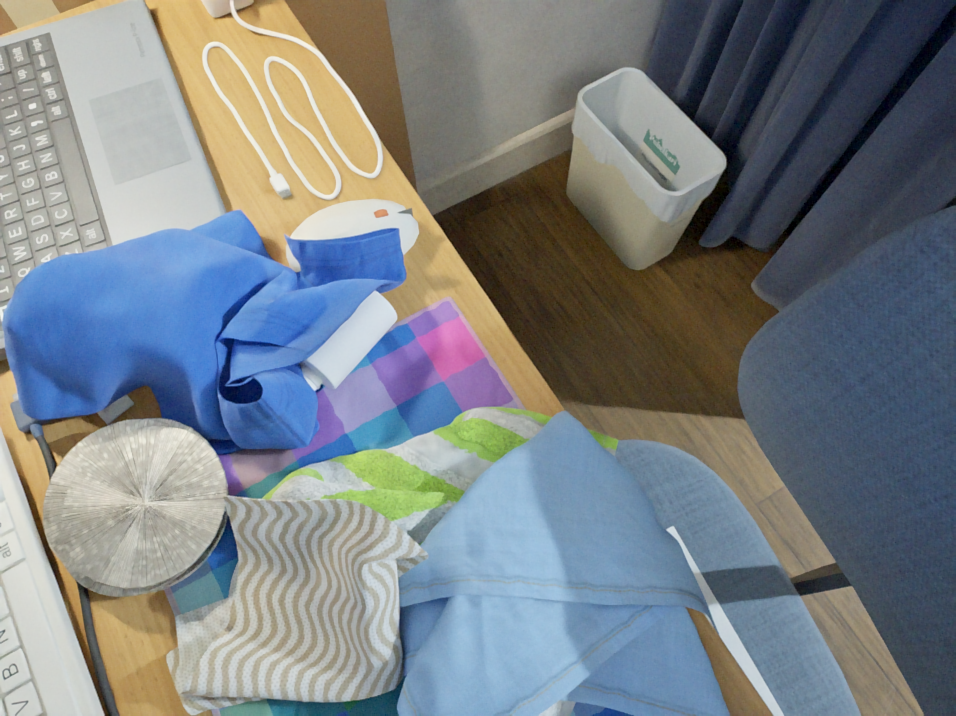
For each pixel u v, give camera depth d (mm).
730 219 1281
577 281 1363
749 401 584
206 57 599
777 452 583
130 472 428
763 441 595
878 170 971
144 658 408
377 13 899
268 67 598
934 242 378
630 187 1202
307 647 402
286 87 589
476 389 476
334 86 590
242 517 396
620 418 1248
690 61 1288
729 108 1256
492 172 1412
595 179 1296
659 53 1329
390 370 483
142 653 409
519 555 391
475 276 1366
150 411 470
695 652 397
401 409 471
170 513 418
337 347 450
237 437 436
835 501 543
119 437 437
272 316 446
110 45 587
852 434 494
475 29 1080
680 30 1279
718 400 1263
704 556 696
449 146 1290
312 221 494
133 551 409
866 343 448
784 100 1129
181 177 531
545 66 1247
